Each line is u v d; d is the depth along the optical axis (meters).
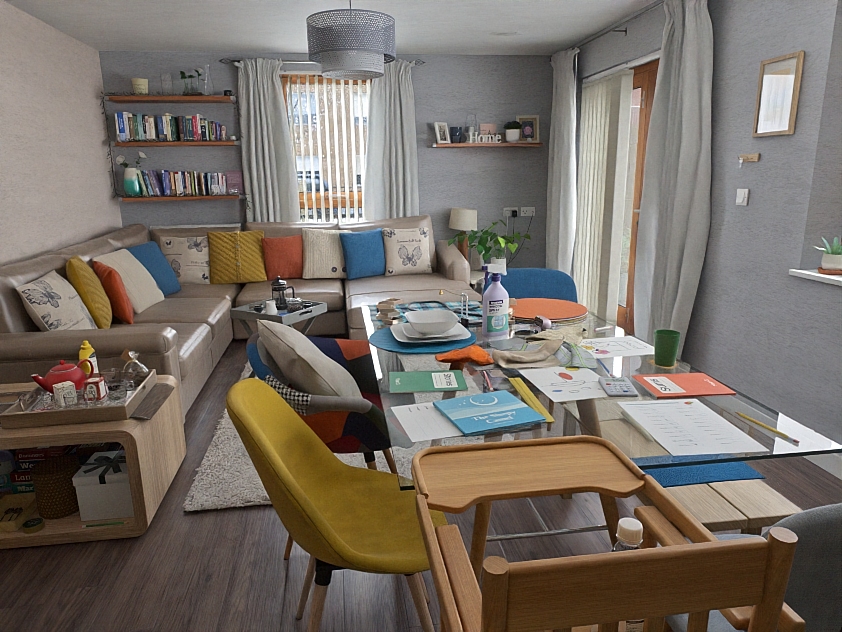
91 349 2.583
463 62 5.517
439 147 5.585
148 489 2.245
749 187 3.071
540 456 1.190
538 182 5.885
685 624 1.167
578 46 4.815
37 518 2.234
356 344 2.393
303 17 4.118
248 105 5.255
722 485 1.683
